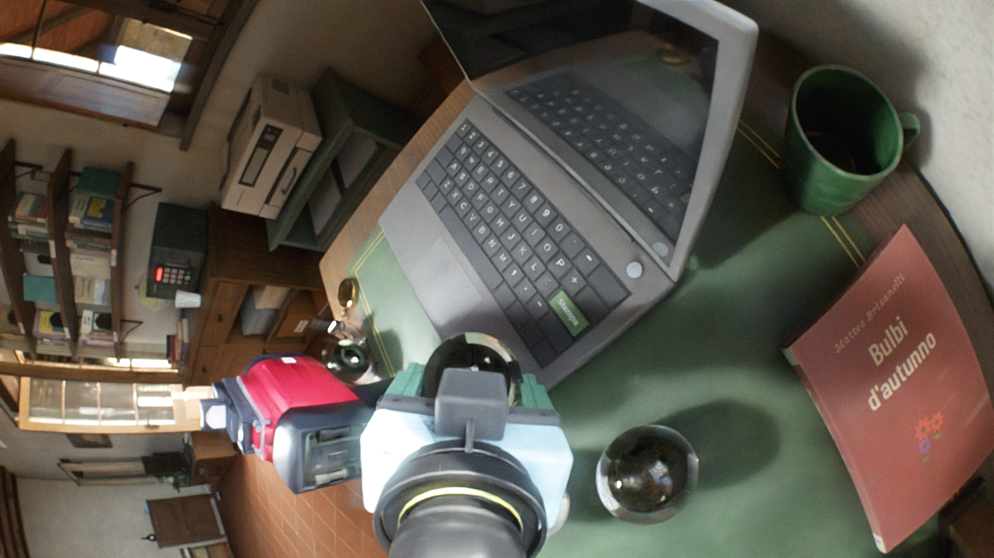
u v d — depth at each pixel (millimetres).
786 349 189
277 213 1158
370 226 523
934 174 114
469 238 379
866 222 167
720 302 244
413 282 426
